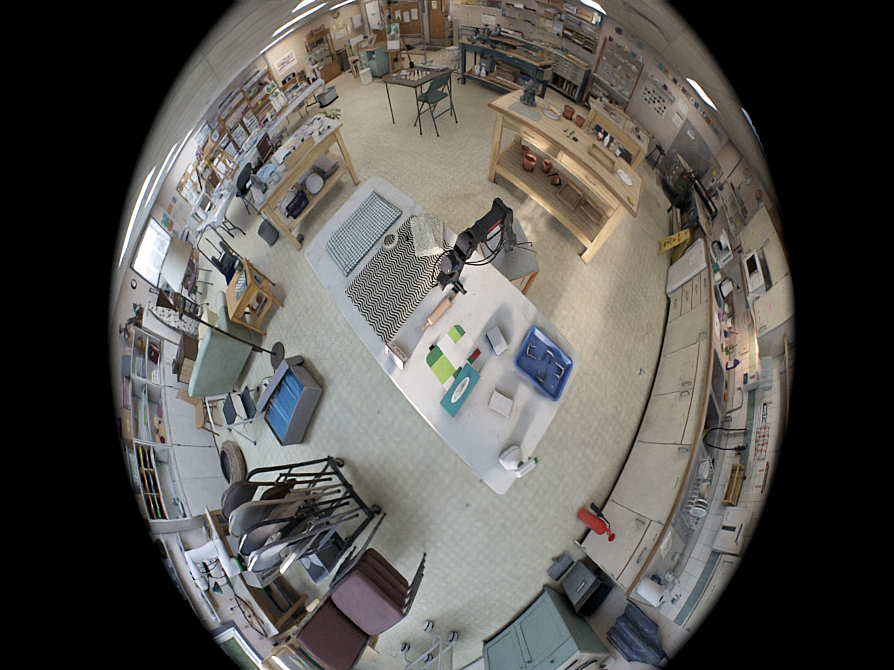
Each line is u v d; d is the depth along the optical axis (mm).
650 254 2042
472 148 2431
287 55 2214
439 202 2187
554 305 1878
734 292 780
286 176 1428
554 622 783
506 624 1123
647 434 1302
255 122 2945
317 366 1789
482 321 1085
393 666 892
